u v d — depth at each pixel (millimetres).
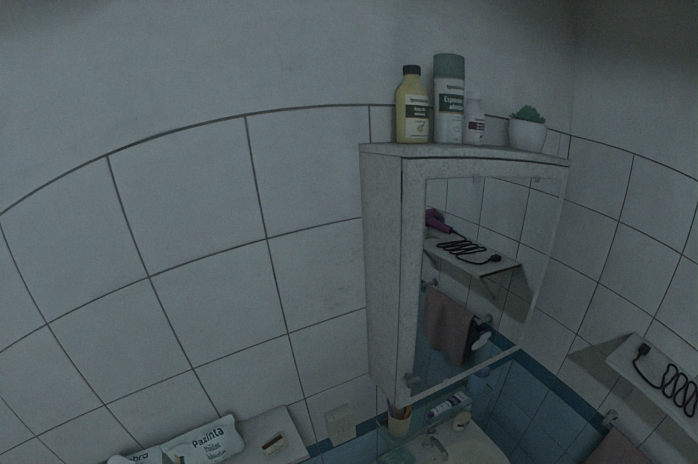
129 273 390
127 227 350
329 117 389
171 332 485
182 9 178
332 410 825
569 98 526
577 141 601
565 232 787
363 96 388
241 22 233
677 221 456
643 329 662
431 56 370
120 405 507
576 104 535
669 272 533
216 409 639
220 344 551
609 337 779
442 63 322
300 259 527
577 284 823
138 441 576
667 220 481
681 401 493
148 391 525
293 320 600
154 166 320
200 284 464
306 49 302
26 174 210
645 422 724
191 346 521
